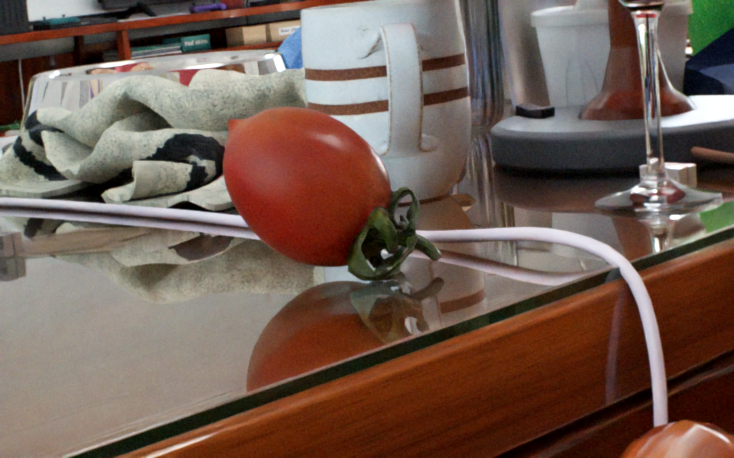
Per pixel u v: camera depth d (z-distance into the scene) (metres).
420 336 0.524
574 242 0.619
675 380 0.644
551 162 0.860
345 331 0.565
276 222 0.614
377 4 0.775
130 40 6.921
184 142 0.895
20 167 1.006
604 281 0.598
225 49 6.814
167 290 0.673
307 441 0.483
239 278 0.685
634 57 0.898
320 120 0.622
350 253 0.623
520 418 0.558
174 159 0.924
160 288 0.679
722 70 1.112
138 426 0.468
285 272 0.689
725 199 0.764
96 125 0.954
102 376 0.532
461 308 0.584
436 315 0.576
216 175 0.903
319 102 0.798
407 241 0.622
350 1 7.301
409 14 0.777
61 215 0.929
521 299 0.589
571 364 0.578
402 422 0.514
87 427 0.472
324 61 0.790
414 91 0.756
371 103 0.782
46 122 1.002
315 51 0.794
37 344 0.593
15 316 0.648
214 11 6.755
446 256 0.690
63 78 1.211
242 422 0.467
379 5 0.775
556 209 0.786
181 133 0.899
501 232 0.648
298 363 0.525
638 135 0.837
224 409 0.464
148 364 0.543
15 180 1.009
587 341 0.585
